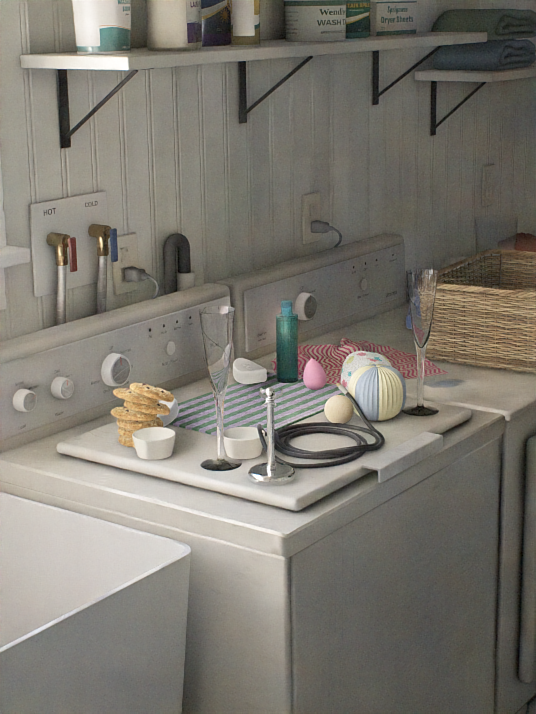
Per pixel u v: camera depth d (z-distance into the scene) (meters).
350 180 3.291
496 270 3.115
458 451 2.329
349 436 2.265
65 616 1.764
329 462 2.128
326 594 2.037
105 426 2.349
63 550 2.139
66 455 2.278
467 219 3.811
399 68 3.403
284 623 1.966
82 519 2.103
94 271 2.588
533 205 4.150
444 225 3.707
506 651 2.645
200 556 2.034
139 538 2.037
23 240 2.437
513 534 2.595
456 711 2.468
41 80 2.419
